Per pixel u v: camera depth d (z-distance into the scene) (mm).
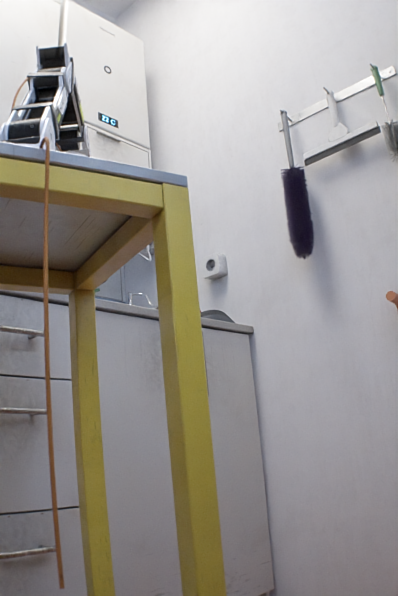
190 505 503
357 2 1512
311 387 1445
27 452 984
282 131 1653
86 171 560
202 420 538
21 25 1614
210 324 1468
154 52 2201
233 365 1512
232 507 1352
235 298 1683
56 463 1023
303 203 1486
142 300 1987
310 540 1357
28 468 975
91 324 838
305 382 1461
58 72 898
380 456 1270
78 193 546
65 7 1801
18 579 884
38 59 950
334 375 1403
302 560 1360
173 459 536
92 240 744
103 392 1160
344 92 1504
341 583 1266
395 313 1309
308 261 1518
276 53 1718
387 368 1300
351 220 1439
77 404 796
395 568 1176
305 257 1451
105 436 1130
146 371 1269
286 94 1663
